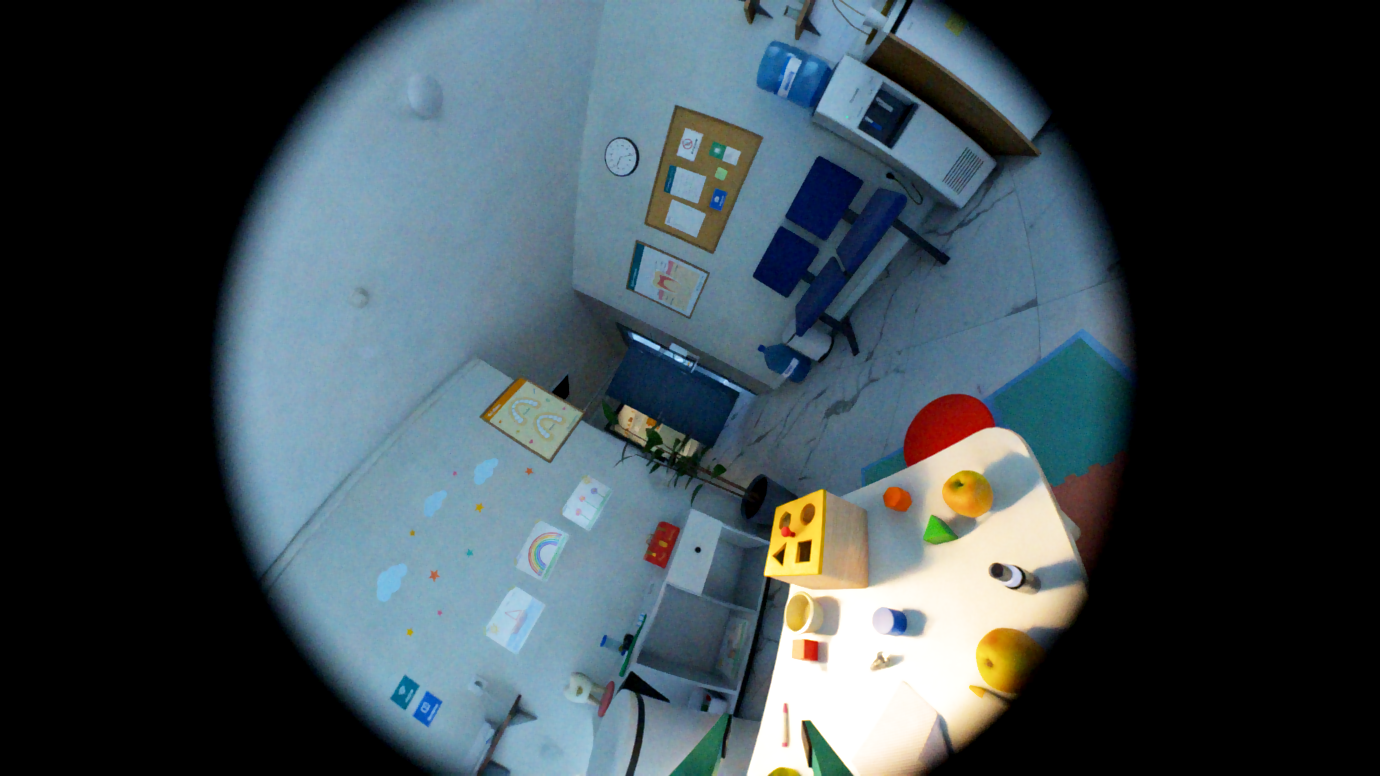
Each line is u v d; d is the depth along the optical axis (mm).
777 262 1795
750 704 775
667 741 419
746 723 538
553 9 756
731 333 2495
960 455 315
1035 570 146
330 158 466
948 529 268
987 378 632
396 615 767
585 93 1360
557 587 1152
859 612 337
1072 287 384
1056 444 358
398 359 1182
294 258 506
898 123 853
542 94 1108
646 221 2001
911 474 396
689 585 1089
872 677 240
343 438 951
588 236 2282
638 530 1478
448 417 1487
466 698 674
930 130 759
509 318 2055
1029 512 181
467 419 1530
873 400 1219
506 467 1449
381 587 807
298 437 701
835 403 1564
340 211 596
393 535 976
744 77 1105
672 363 4276
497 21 621
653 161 1653
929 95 683
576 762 633
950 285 922
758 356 2560
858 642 300
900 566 321
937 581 251
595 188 1929
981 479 234
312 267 584
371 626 682
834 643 337
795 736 258
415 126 676
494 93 877
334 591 680
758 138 1335
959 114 657
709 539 1258
